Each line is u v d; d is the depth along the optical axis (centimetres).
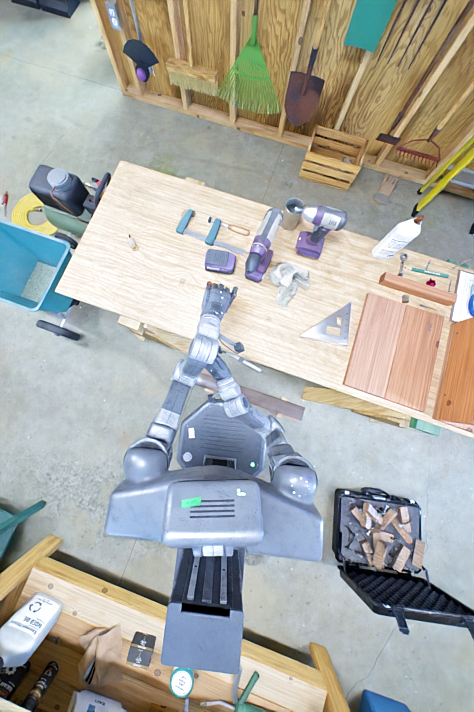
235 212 104.5
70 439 162.4
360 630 144.3
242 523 42.8
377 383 90.2
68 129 205.1
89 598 125.6
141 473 63.7
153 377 169.7
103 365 171.0
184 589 45.8
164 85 200.9
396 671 140.9
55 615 119.4
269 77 160.0
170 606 42.4
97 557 150.5
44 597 123.6
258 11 145.8
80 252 101.1
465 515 155.2
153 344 173.7
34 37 222.5
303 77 154.7
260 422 89.3
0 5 229.1
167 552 151.1
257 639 143.4
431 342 92.9
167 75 193.4
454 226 190.5
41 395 167.3
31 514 144.8
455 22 126.5
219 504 44.8
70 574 131.3
